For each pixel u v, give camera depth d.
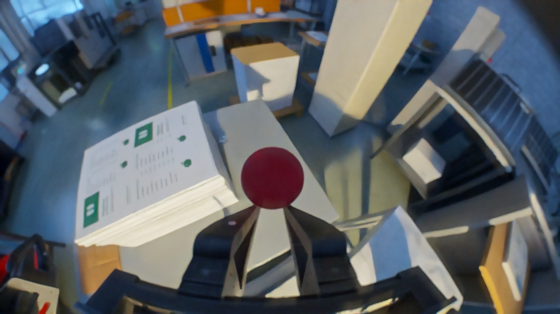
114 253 0.231
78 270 0.179
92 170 0.185
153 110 1.582
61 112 1.488
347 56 0.919
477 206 0.565
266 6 1.900
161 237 0.279
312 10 3.276
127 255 0.241
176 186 0.196
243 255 0.088
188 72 1.812
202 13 1.586
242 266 0.081
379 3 0.550
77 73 1.644
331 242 0.063
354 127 1.637
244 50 1.092
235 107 0.517
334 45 0.966
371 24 0.659
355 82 0.965
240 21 1.568
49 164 0.969
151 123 0.254
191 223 0.306
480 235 0.596
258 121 0.488
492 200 0.477
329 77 1.166
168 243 0.275
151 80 1.950
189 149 0.230
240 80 1.220
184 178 0.204
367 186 1.292
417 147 1.073
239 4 1.712
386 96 2.205
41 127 1.250
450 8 2.322
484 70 0.510
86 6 2.743
